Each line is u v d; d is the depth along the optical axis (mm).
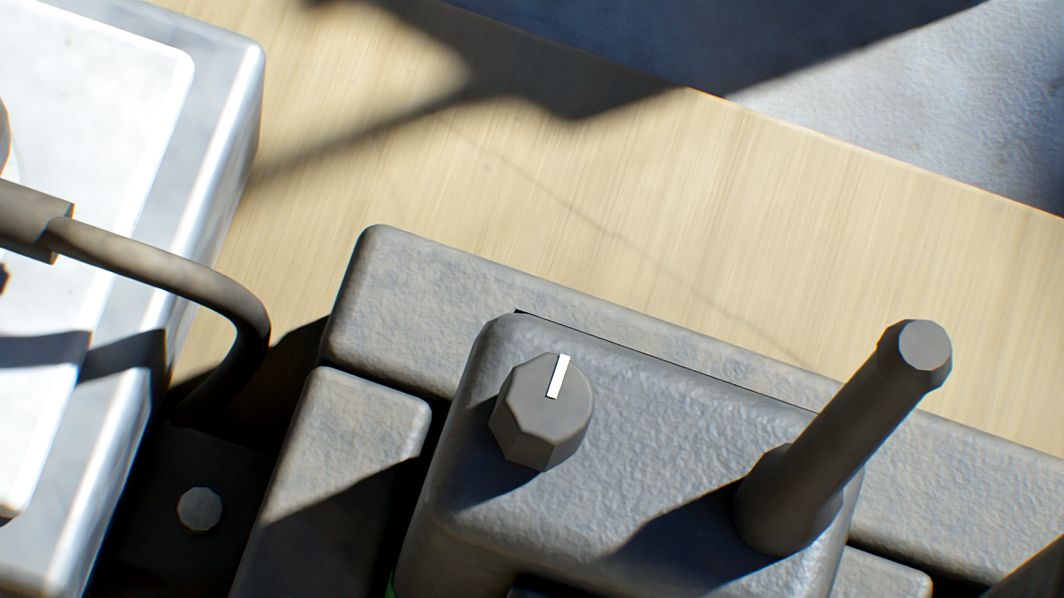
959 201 572
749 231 565
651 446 413
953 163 593
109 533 522
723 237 564
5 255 485
